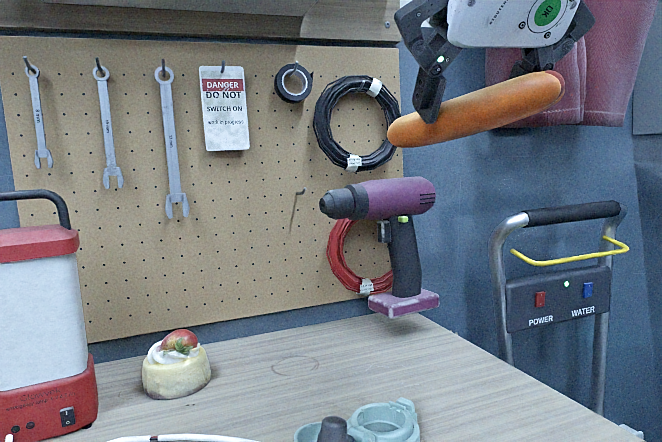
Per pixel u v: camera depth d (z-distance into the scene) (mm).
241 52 648
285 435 441
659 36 873
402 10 318
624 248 784
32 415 445
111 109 599
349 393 513
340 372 566
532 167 865
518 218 729
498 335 785
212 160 649
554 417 445
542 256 894
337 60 697
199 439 438
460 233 823
